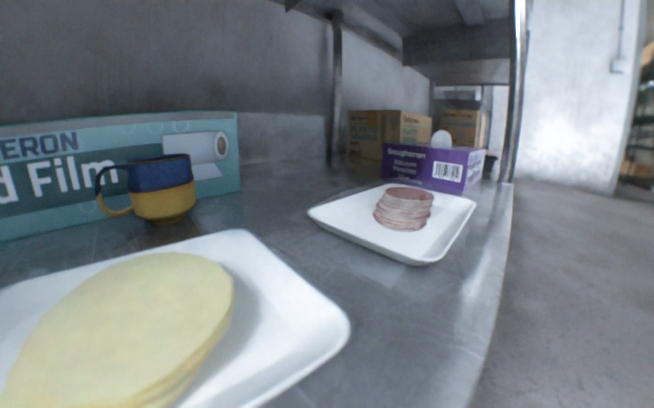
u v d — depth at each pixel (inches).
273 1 24.64
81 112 14.48
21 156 6.04
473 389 2.78
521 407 7.36
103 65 14.76
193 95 22.04
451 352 3.62
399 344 4.00
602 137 48.76
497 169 29.02
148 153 10.64
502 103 74.34
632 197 48.48
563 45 51.10
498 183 19.31
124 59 15.96
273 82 28.74
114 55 15.18
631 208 36.94
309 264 7.06
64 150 7.45
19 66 9.84
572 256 20.41
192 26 19.51
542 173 67.69
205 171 13.36
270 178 19.37
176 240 8.08
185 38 19.46
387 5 26.70
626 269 15.72
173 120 11.21
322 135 37.43
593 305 12.50
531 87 64.10
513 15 14.35
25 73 10.30
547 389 7.77
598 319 11.04
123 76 16.39
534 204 42.05
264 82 27.81
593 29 42.35
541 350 10.27
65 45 11.90
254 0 23.23
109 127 8.84
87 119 7.96
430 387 2.98
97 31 13.39
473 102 61.43
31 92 11.00
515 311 14.29
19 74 9.99
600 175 51.16
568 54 50.78
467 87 83.67
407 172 17.71
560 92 56.52
